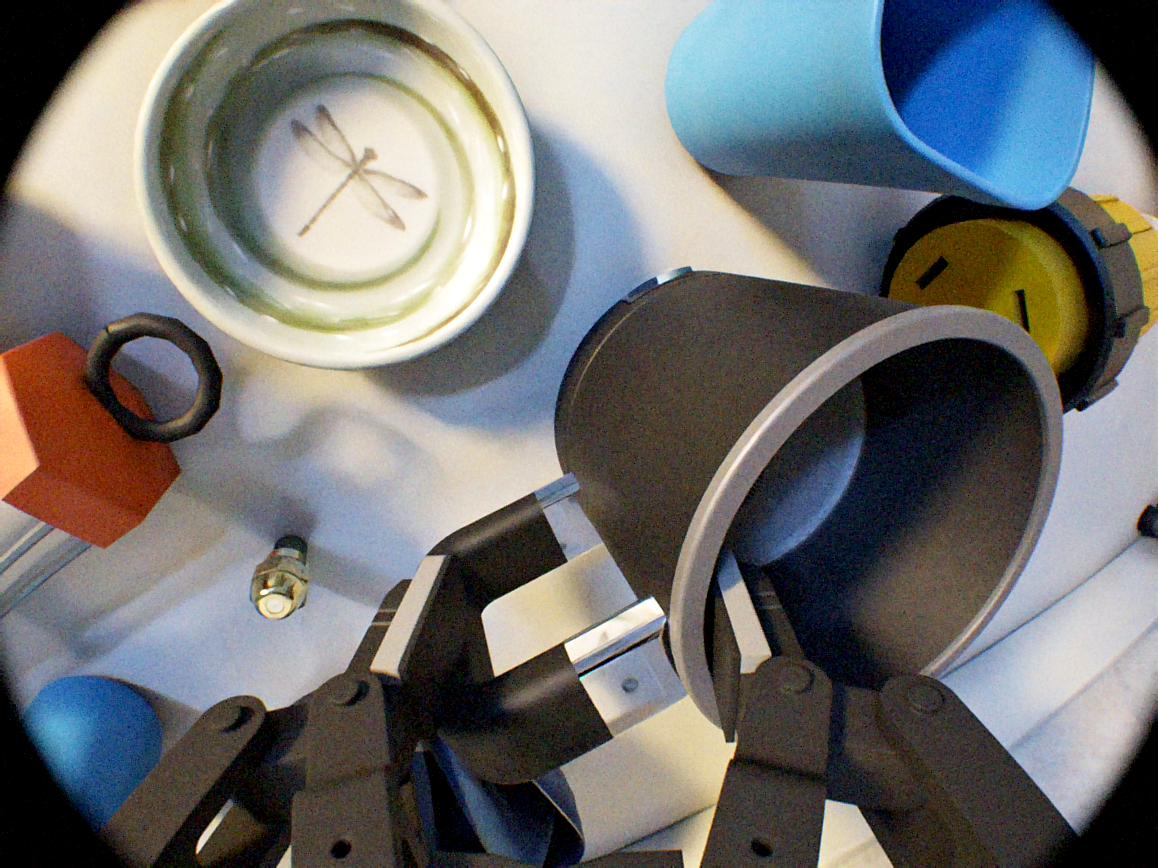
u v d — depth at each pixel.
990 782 0.062
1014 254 0.149
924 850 0.072
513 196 0.142
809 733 0.074
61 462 0.105
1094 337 0.158
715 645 0.106
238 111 0.124
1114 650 0.313
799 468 0.180
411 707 0.096
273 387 0.159
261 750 0.080
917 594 0.155
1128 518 0.366
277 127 0.129
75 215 0.126
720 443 0.100
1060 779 0.270
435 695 0.106
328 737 0.078
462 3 0.138
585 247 0.173
